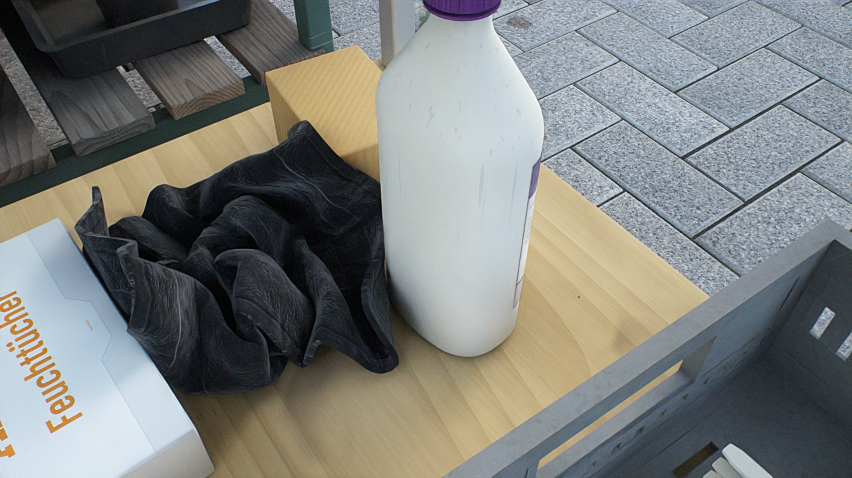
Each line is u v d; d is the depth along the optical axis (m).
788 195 0.963
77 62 0.751
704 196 0.963
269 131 0.626
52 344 0.416
